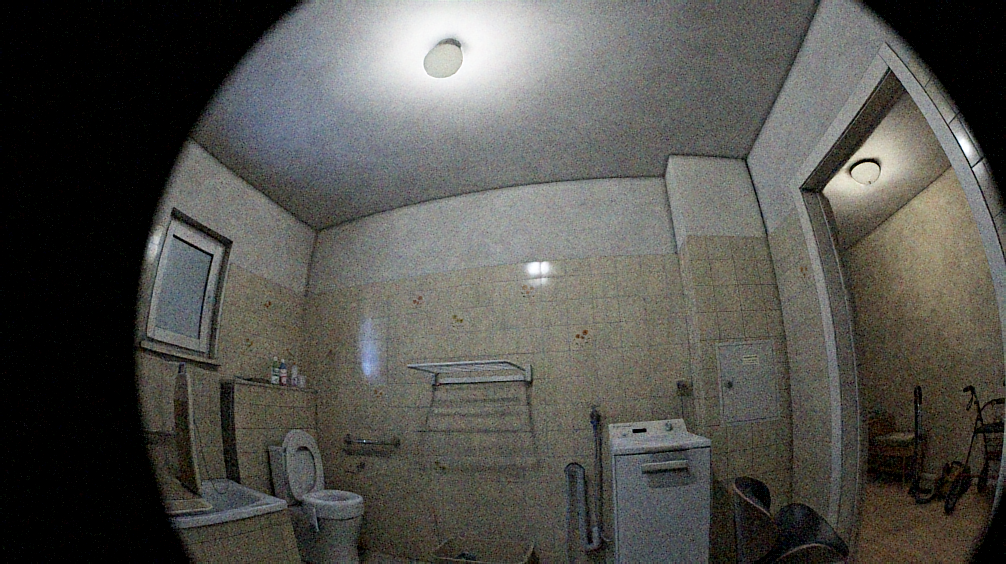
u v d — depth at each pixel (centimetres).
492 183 236.7
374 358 229.7
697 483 138.1
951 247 169.2
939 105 40.7
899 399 263.1
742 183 206.7
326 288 242.3
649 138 196.0
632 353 220.8
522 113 169.6
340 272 243.4
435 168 208.7
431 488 214.4
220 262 147.6
